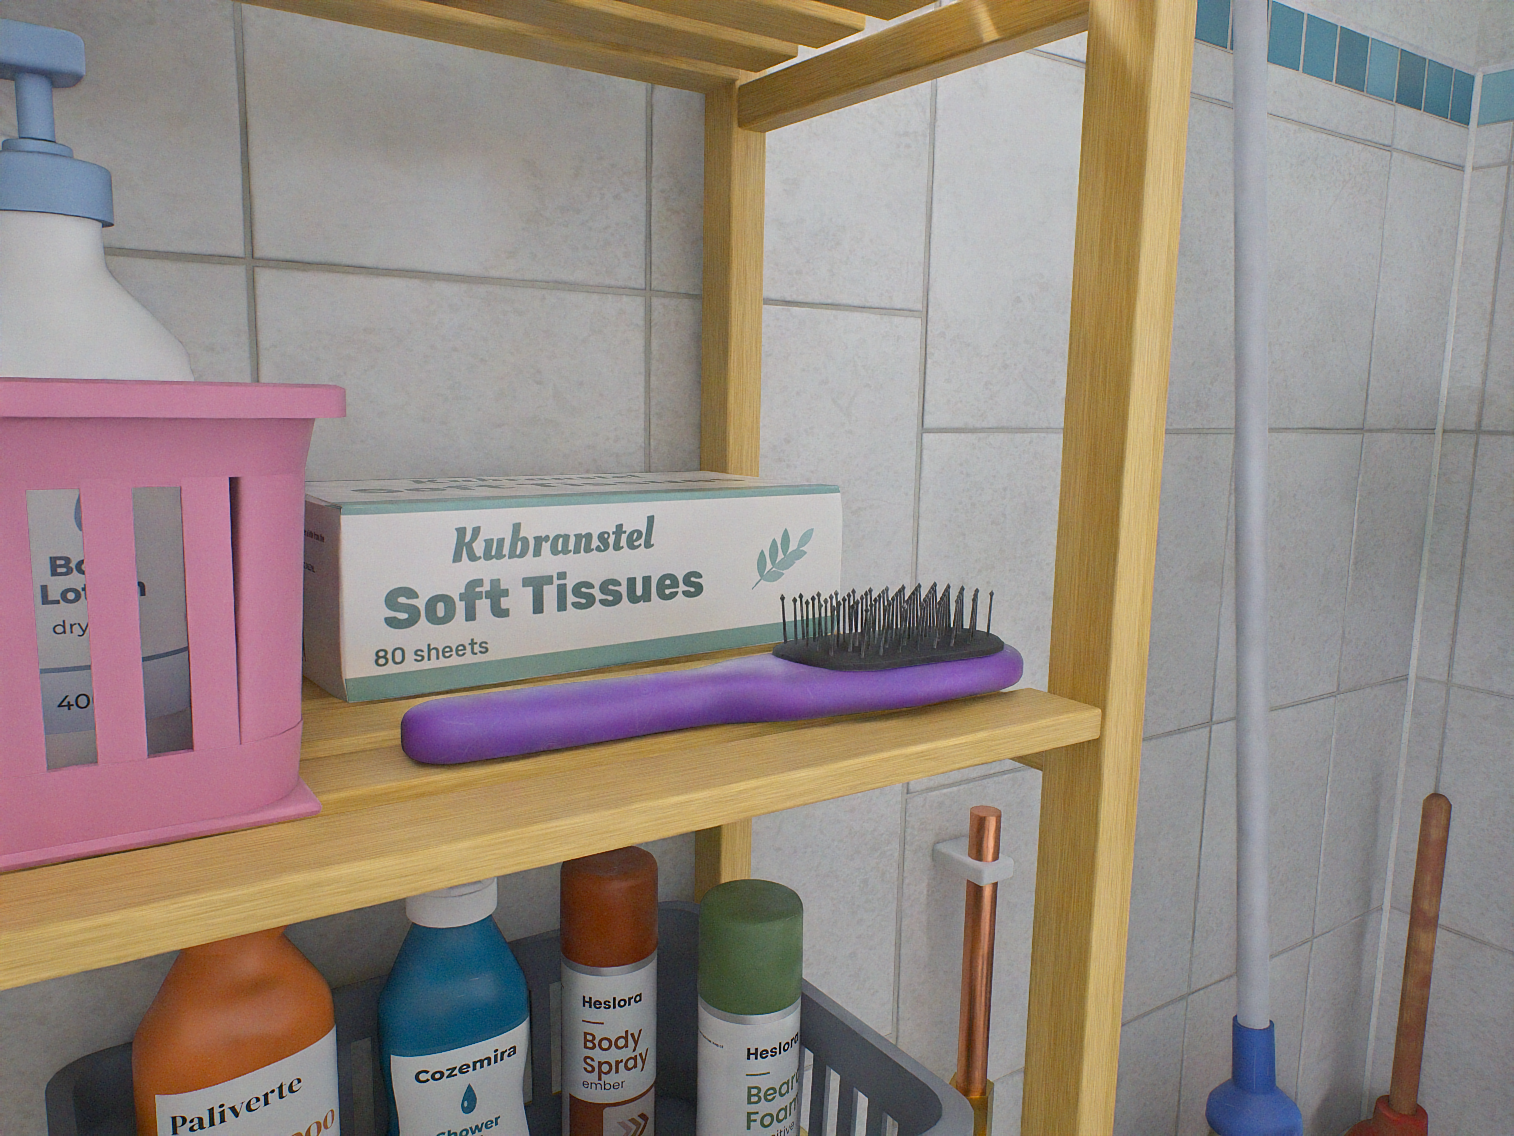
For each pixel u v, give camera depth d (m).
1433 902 1.042
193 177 0.489
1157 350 0.397
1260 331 0.832
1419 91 1.030
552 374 0.594
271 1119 0.440
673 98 0.612
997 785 0.835
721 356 0.607
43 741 0.253
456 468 0.572
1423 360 1.098
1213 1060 1.057
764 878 0.722
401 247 0.542
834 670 0.383
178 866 0.258
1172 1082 1.022
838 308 0.695
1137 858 0.945
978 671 0.403
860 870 0.769
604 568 0.445
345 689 0.391
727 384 0.605
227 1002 0.427
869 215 0.697
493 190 0.563
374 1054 0.535
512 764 0.336
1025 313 0.784
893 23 0.687
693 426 0.647
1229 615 0.973
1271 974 1.096
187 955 0.429
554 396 0.597
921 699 0.386
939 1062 0.840
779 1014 0.489
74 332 0.282
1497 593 1.098
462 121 0.550
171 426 0.255
